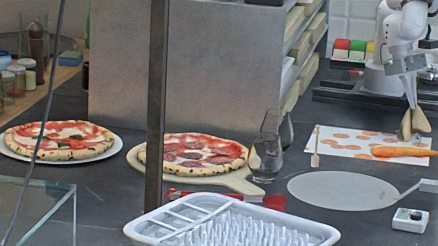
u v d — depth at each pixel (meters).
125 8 3.018
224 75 3.013
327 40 4.026
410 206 2.655
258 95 3.009
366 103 3.430
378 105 3.419
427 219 2.541
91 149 2.845
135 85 3.075
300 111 3.367
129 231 2.227
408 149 2.996
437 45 3.075
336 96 3.450
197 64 3.020
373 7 3.958
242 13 2.954
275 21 2.942
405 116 3.140
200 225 2.288
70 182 2.690
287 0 3.018
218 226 2.295
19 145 2.847
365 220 2.555
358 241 2.436
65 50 4.003
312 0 3.497
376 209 2.625
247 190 2.675
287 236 2.274
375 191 2.737
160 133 2.419
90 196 2.609
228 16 2.965
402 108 3.400
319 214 2.576
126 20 3.027
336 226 2.512
